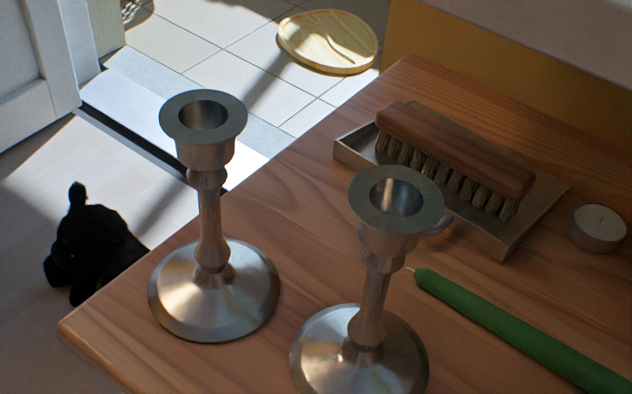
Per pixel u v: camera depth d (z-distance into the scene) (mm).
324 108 1555
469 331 411
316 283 427
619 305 434
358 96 569
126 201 1300
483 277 442
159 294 402
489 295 432
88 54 1514
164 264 419
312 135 529
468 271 444
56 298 1132
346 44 1726
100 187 1321
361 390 365
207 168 323
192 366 379
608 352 408
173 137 305
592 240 457
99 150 1394
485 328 413
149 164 1377
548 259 457
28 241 1212
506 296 432
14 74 1306
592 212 474
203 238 376
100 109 1479
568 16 299
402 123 485
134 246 1058
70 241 969
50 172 1338
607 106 594
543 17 306
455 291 414
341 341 382
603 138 614
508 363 397
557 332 416
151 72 1599
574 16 297
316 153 514
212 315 392
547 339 391
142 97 1521
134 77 1580
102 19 1569
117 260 998
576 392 387
